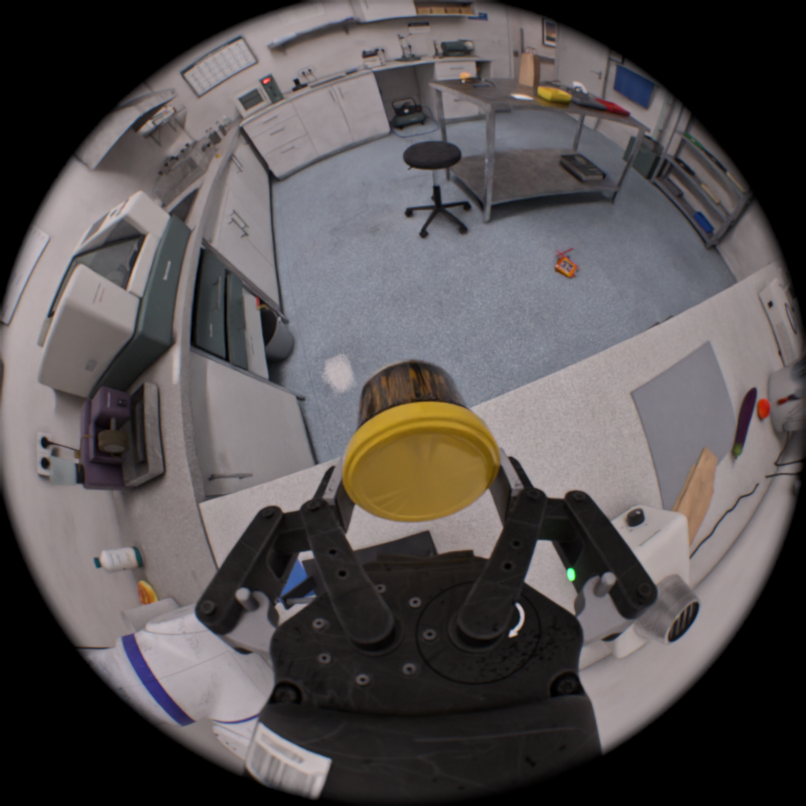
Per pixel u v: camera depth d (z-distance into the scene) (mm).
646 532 228
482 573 60
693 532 267
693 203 1069
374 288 1555
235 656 197
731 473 265
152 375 603
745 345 292
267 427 989
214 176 883
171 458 523
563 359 1273
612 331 1241
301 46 770
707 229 1007
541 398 404
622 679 169
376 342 1477
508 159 1405
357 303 1553
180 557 467
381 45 984
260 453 882
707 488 276
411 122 1933
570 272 1332
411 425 95
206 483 583
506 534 72
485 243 1492
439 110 1030
